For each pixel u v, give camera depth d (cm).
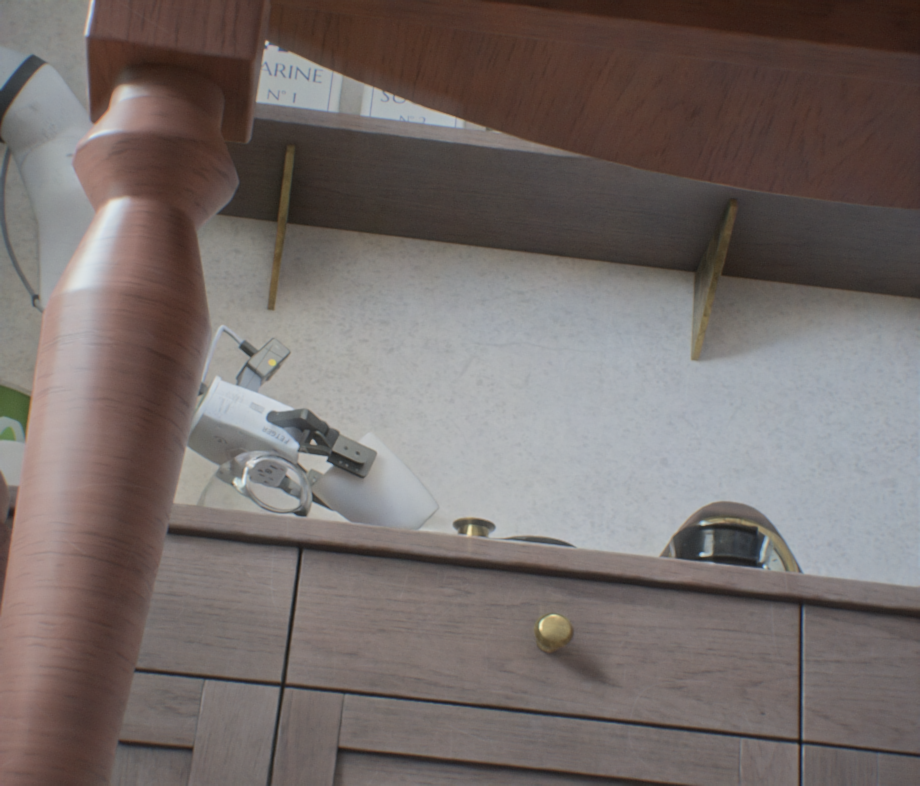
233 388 204.0
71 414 71.3
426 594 183.5
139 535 70.3
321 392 241.9
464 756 177.4
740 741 180.7
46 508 70.1
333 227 251.3
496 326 248.3
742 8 83.9
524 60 101.0
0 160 251.1
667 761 179.1
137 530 70.3
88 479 70.2
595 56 100.3
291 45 101.3
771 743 180.9
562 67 101.2
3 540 83.1
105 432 71.0
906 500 243.8
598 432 243.5
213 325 244.3
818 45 83.6
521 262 252.7
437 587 183.9
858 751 181.4
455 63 101.6
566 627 179.7
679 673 182.8
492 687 180.3
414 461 239.2
